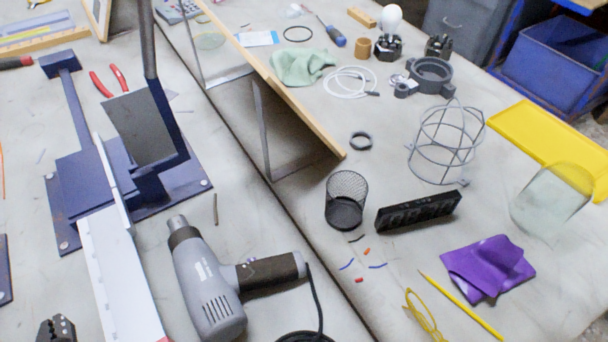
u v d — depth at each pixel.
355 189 0.721
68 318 0.567
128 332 0.510
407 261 0.622
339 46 1.040
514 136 0.803
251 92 0.920
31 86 0.945
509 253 0.565
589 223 0.666
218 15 1.173
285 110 0.874
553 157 0.763
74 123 0.824
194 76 0.968
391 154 0.780
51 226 0.674
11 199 0.714
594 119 2.023
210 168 0.760
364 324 0.568
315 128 0.638
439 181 0.732
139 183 0.640
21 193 0.724
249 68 0.981
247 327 0.556
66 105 0.895
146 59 0.503
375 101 0.892
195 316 0.507
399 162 0.765
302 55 1.001
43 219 0.684
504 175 0.740
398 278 0.603
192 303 0.516
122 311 0.529
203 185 0.716
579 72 1.819
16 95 0.922
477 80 0.941
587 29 2.033
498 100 0.890
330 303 0.578
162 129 0.607
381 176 0.741
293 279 0.582
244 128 0.836
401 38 1.074
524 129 0.817
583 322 0.555
